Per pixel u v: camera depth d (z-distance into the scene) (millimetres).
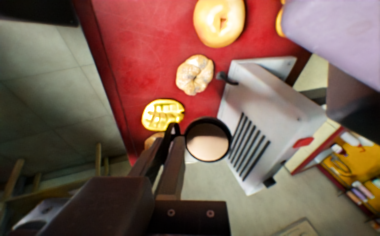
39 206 90
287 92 293
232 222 1424
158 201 90
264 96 313
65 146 1453
